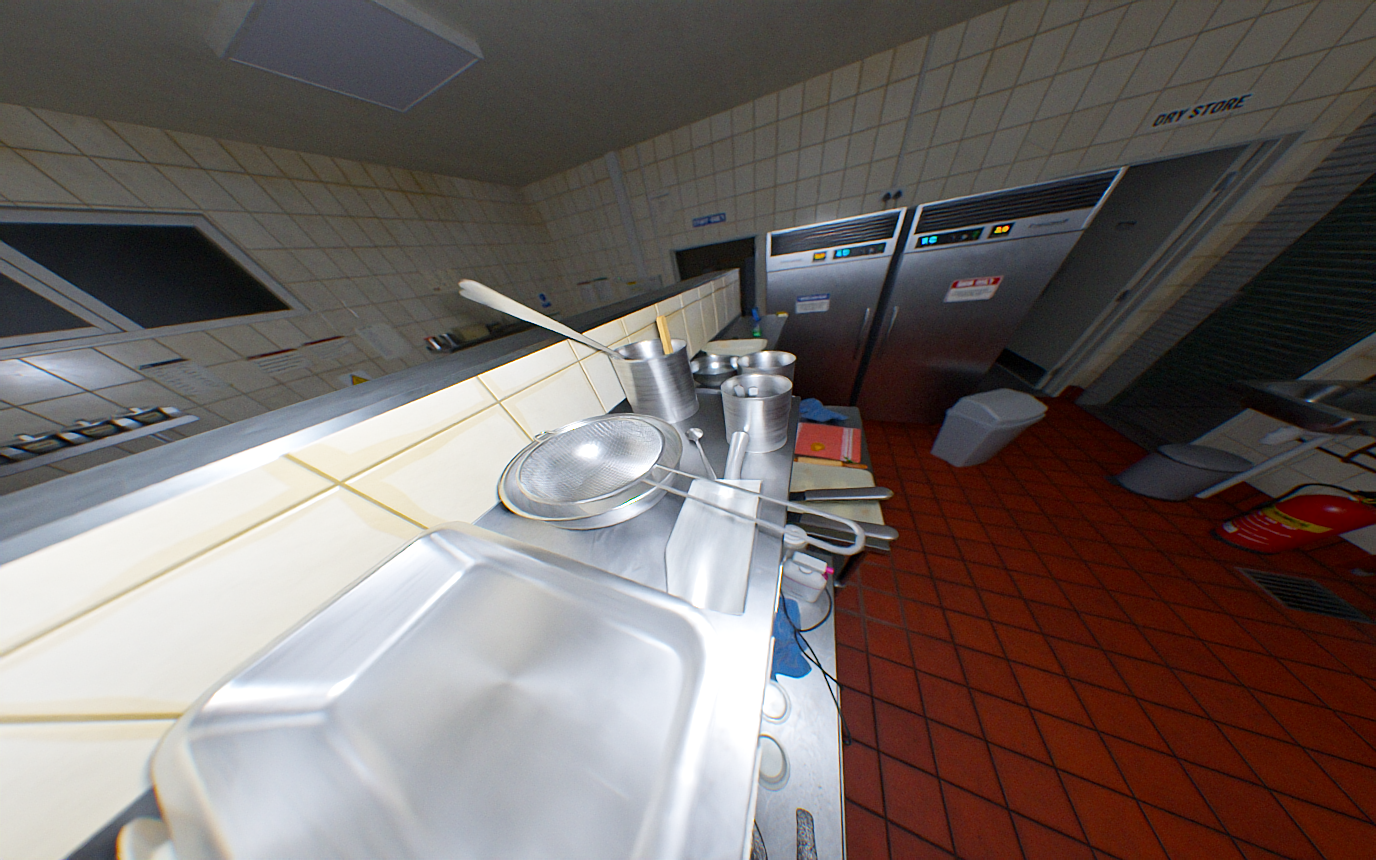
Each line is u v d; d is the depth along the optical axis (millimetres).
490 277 2618
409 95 1253
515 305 232
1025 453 2015
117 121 1182
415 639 215
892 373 2115
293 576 202
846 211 2111
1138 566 1319
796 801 491
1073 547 1431
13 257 1080
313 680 184
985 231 1439
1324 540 1232
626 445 368
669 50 1305
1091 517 1550
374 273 1926
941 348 1886
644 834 125
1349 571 1191
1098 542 1434
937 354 1921
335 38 943
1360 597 1119
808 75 1691
